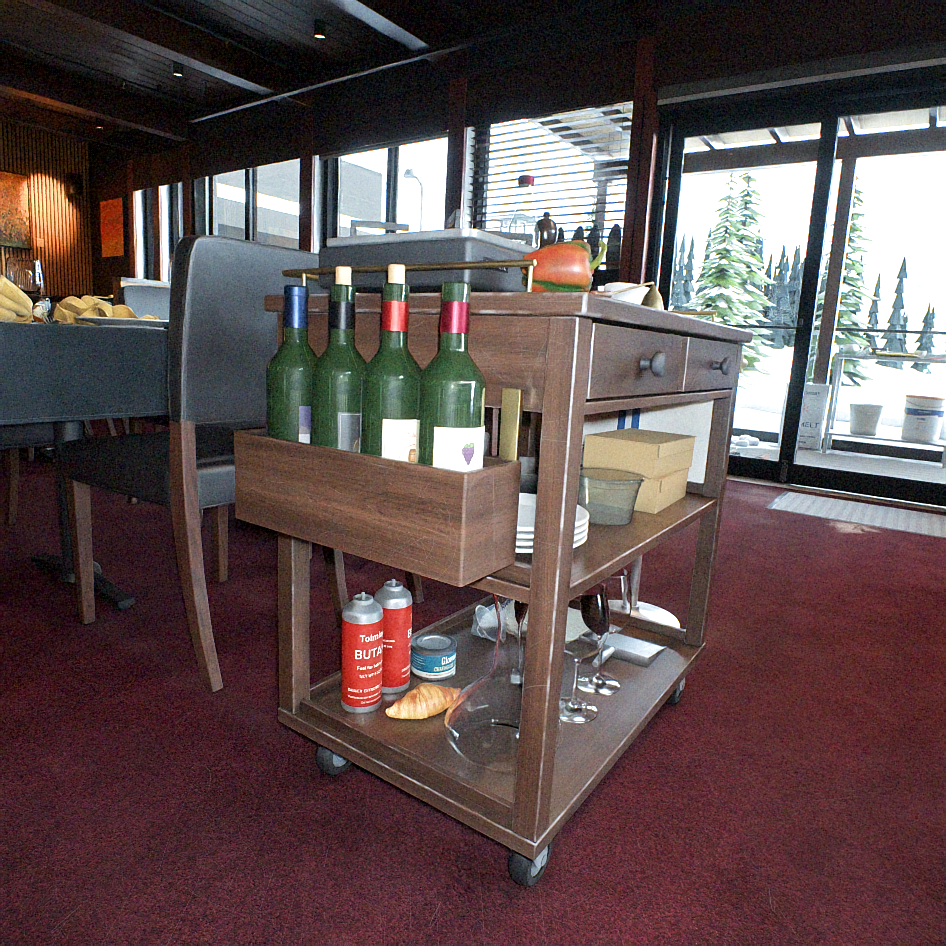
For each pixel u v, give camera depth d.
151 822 0.988
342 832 0.994
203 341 1.280
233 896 0.864
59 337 1.410
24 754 1.126
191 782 1.086
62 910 0.821
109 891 0.856
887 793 1.139
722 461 1.300
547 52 4.444
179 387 1.275
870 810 1.093
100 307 1.841
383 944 0.806
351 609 1.046
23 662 1.440
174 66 5.519
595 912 0.870
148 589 1.900
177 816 1.005
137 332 1.553
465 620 1.456
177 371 1.270
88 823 0.976
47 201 7.777
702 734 1.306
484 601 1.518
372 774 1.136
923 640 1.806
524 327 0.729
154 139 7.238
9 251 7.543
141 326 1.660
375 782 1.115
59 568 1.866
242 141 6.382
